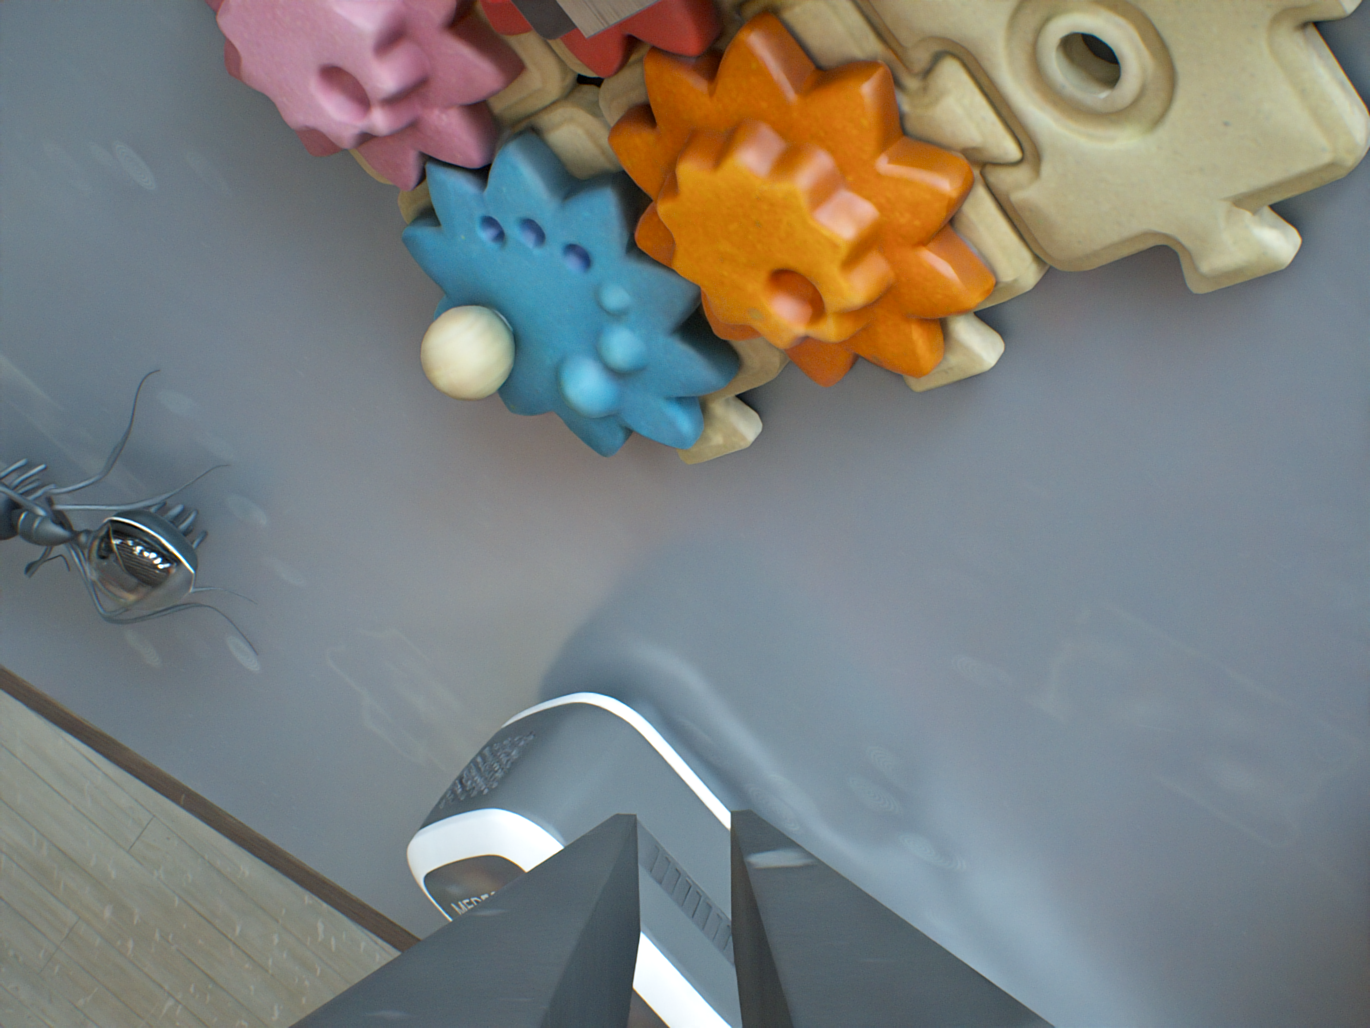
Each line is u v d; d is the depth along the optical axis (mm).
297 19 496
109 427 700
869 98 445
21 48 606
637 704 649
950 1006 148
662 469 580
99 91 600
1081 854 590
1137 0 413
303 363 629
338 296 603
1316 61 406
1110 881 591
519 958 157
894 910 648
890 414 526
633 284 509
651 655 631
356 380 622
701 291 499
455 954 157
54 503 698
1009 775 585
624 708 636
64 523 703
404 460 633
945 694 578
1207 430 482
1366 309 443
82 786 3090
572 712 636
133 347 666
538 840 611
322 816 786
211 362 651
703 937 629
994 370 502
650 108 485
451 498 633
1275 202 428
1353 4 396
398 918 804
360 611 693
